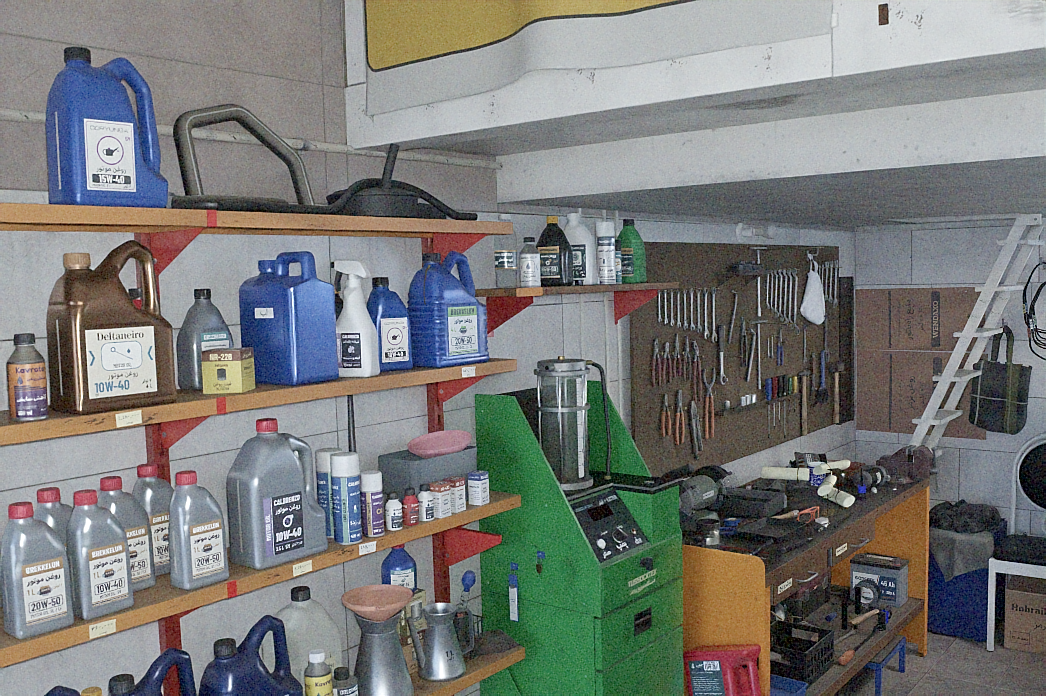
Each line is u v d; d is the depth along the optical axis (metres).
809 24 1.728
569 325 3.309
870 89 2.021
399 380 2.332
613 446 3.166
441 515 2.465
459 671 2.538
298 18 2.389
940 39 1.608
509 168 2.961
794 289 4.677
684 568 3.306
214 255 2.224
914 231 5.194
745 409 4.185
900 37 1.648
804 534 3.600
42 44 1.898
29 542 1.659
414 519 2.394
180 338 2.084
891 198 3.248
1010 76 1.902
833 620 4.347
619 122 2.392
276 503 2.069
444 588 2.846
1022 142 2.081
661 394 3.726
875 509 3.937
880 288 5.333
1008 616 4.606
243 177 2.279
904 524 4.613
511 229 2.644
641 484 2.980
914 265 5.209
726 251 4.114
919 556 4.580
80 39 1.959
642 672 2.883
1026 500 4.949
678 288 3.805
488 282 2.977
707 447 4.028
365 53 2.431
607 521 2.845
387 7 2.373
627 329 3.593
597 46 1.990
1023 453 4.943
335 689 2.259
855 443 5.491
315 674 2.173
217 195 2.011
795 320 4.658
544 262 3.028
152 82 2.089
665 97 1.938
